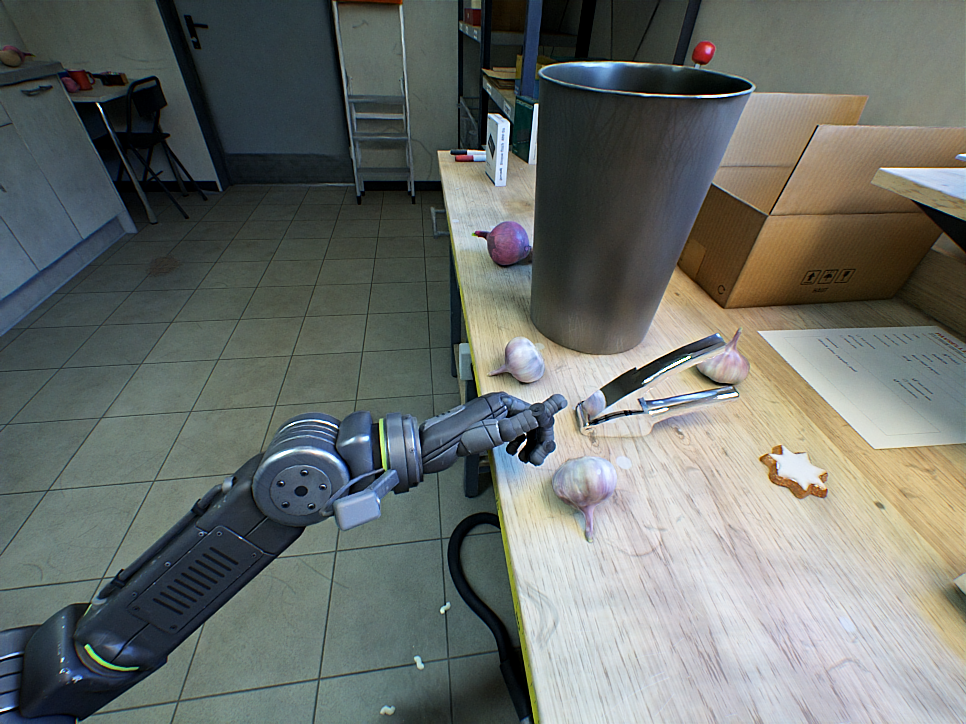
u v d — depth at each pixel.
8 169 1.876
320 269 2.442
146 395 1.634
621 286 0.466
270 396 1.659
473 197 0.975
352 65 2.926
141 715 0.919
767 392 0.510
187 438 1.487
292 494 0.304
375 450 0.326
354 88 3.012
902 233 0.611
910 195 0.467
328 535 1.244
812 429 0.467
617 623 0.310
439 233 1.017
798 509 0.389
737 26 1.050
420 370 1.816
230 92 3.050
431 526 1.279
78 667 0.303
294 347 1.895
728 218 0.625
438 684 0.984
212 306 2.110
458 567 1.162
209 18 2.784
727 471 0.418
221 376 1.732
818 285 0.649
